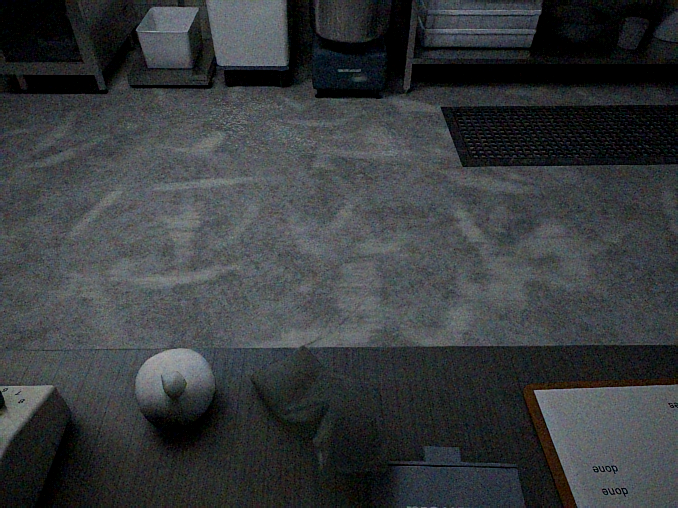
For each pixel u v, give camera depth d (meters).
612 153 2.399
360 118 2.622
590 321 1.688
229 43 2.628
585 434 0.432
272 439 0.429
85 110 2.638
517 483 0.390
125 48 3.201
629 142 2.490
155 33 2.683
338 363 0.484
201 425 0.437
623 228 2.028
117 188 2.169
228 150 2.391
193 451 0.421
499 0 2.613
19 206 2.073
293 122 2.583
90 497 0.394
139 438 0.428
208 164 2.306
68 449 0.421
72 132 2.483
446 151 2.411
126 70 2.979
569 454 0.419
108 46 2.727
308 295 1.752
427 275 1.828
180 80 2.785
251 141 2.450
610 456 0.419
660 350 0.500
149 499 0.393
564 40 2.778
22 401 0.384
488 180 2.249
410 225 2.024
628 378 0.477
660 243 1.968
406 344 1.611
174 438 0.428
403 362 0.486
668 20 2.816
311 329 1.648
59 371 0.473
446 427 0.439
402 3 3.132
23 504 0.363
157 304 1.714
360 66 2.618
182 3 3.030
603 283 1.812
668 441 0.429
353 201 2.128
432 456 0.405
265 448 0.423
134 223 2.008
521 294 1.769
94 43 2.562
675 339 1.640
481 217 2.065
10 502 0.348
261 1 2.491
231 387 0.464
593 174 2.292
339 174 2.266
